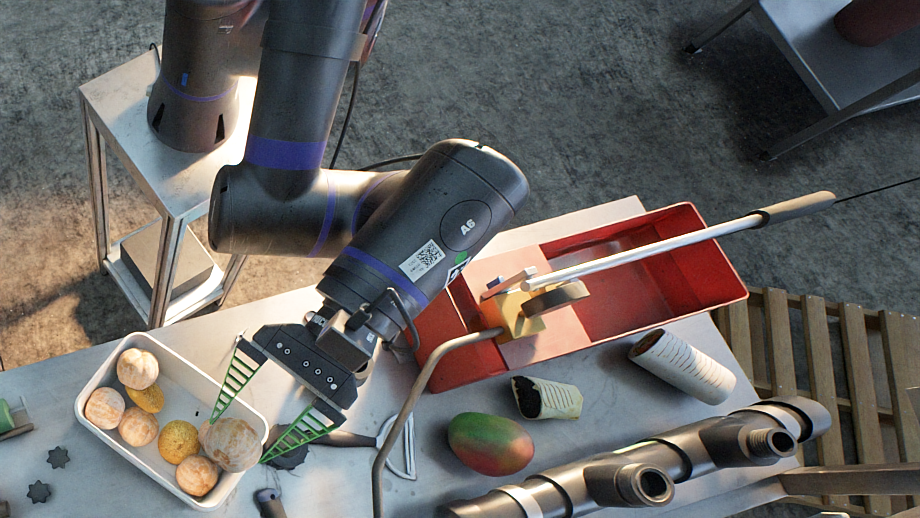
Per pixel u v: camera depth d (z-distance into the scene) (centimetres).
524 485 68.1
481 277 69.9
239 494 75.7
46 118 195.4
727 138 197.3
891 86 161.4
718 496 77.2
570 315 68.7
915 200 191.7
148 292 157.9
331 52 41.3
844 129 199.0
